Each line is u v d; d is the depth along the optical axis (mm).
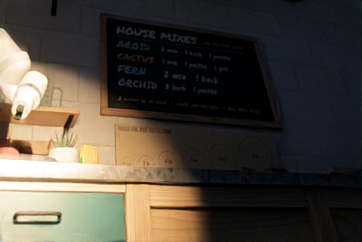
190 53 2413
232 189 1255
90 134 1911
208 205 1198
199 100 2226
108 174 1130
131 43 2310
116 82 2119
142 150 1937
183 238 1137
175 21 2551
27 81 1182
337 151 2348
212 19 2676
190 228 1160
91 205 1086
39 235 1003
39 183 1079
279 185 1302
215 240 1163
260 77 2485
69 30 2236
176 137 2041
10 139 1700
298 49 2781
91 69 2130
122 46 2275
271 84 2497
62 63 2094
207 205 1197
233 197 1240
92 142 1890
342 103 2604
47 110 1741
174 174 1195
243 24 2749
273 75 2550
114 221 1081
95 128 1937
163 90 2187
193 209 1197
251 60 2548
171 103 2153
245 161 2090
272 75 2547
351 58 2916
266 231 1231
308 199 1323
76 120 1835
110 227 1069
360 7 3367
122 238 1062
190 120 2115
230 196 1239
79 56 2154
